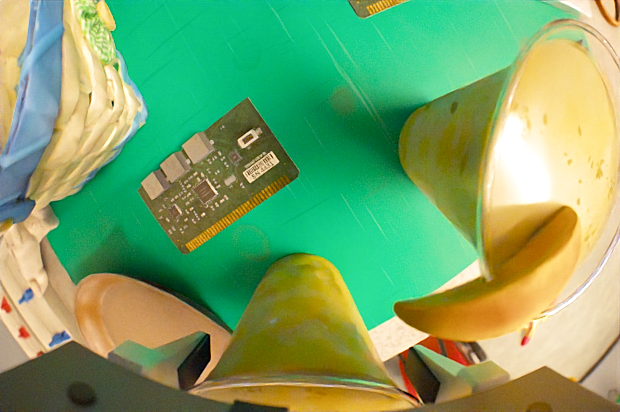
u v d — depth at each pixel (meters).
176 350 0.059
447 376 0.055
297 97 0.164
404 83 0.166
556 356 1.311
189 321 0.172
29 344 0.176
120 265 0.171
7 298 0.150
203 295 0.175
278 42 0.161
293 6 0.159
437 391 0.056
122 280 0.164
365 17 0.159
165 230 0.167
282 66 0.162
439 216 0.176
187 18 0.156
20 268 0.121
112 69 0.105
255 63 0.161
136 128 0.141
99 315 0.168
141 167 0.164
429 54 0.165
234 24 0.158
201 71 0.160
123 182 0.165
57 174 0.083
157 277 0.173
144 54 0.157
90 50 0.083
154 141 0.163
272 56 0.161
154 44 0.157
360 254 0.176
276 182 0.167
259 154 0.165
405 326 0.187
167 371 0.050
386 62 0.164
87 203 0.165
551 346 1.276
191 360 0.063
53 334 0.176
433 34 0.163
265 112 0.164
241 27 0.159
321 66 0.163
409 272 0.179
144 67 0.158
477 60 0.166
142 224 0.168
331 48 0.162
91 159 0.111
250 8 0.158
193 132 0.164
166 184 0.161
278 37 0.160
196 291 0.175
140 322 0.171
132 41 0.155
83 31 0.077
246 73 0.162
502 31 0.165
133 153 0.163
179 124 0.163
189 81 0.160
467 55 0.166
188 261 0.172
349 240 0.174
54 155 0.070
